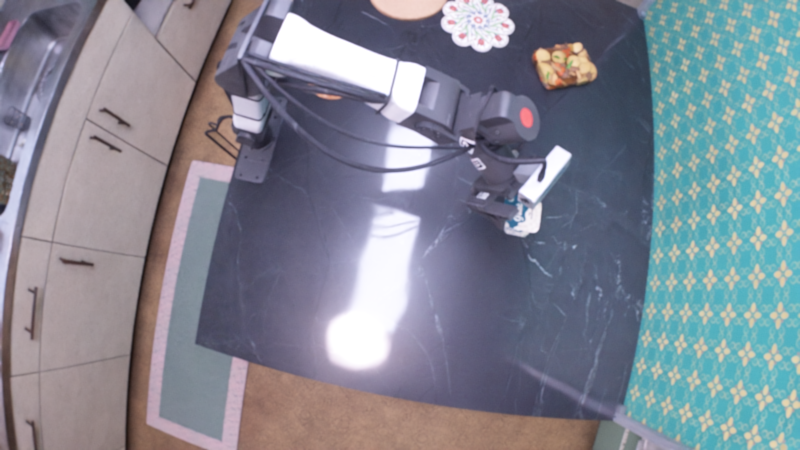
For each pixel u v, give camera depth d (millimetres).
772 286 390
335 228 797
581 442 1344
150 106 1265
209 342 758
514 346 752
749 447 328
